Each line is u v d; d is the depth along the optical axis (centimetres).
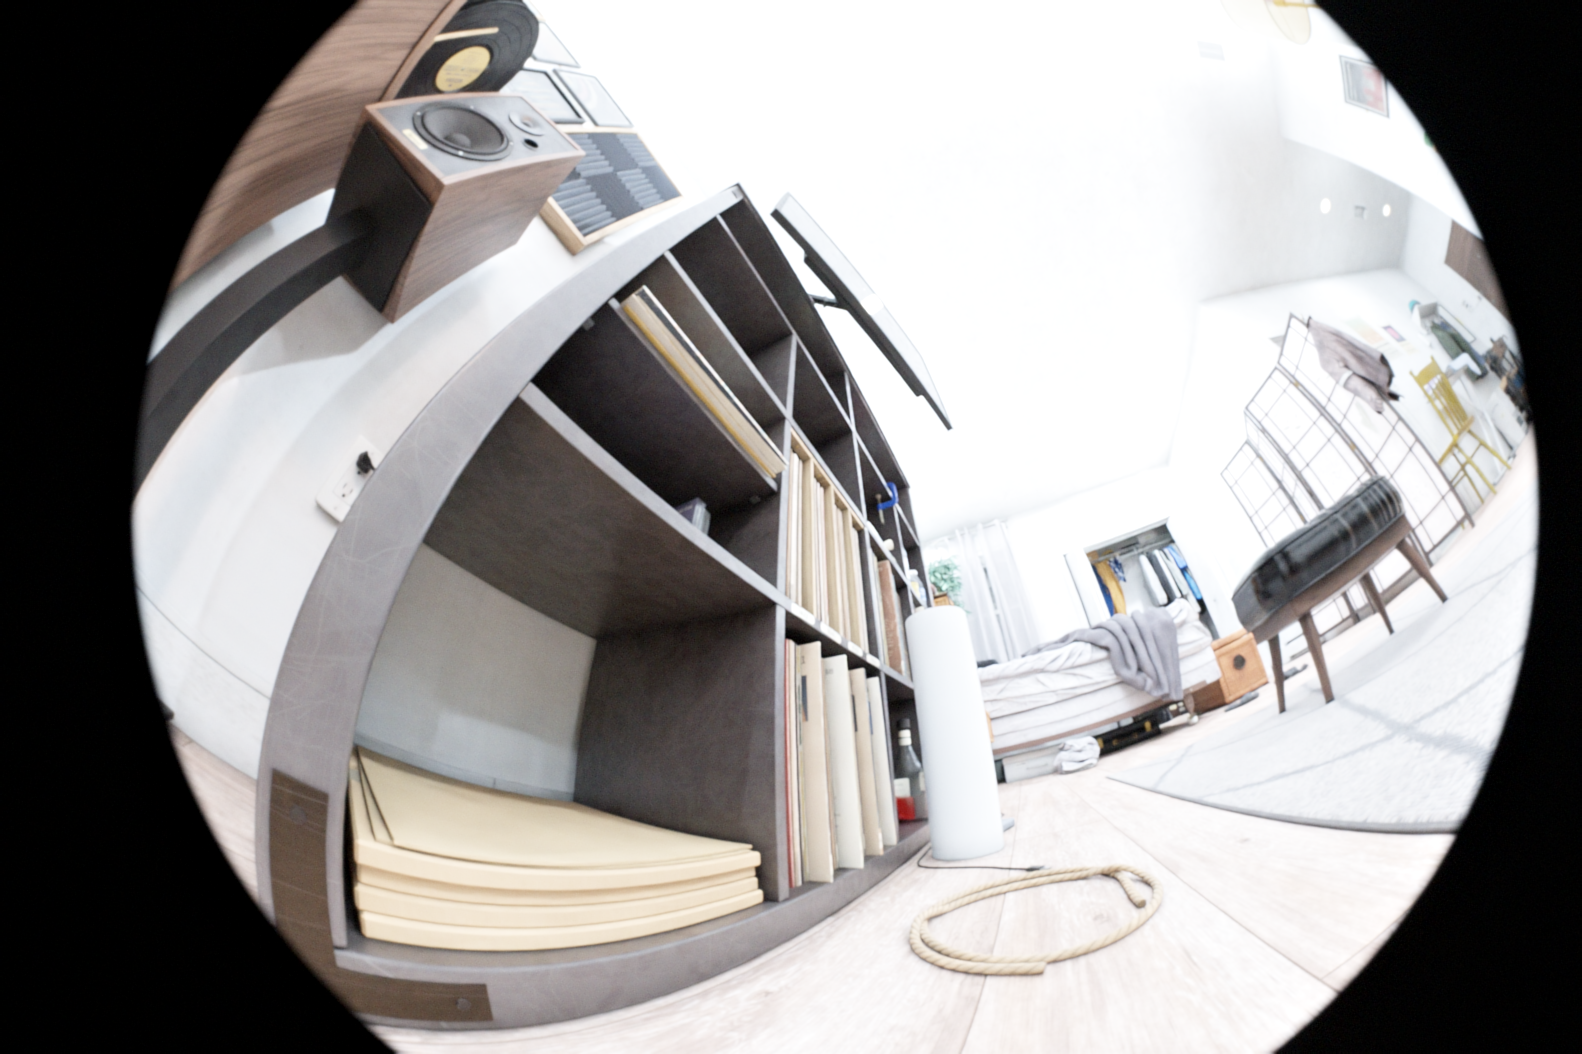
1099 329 243.6
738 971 15.3
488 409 17.6
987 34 91.2
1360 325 102.1
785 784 36.7
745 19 87.0
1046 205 174.8
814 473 77.5
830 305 131.6
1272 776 22.2
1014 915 21.5
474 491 27.0
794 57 109.5
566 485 27.6
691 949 14.2
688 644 47.5
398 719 23.3
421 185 16.5
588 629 52.8
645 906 15.6
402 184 14.7
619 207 88.5
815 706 44.9
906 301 235.7
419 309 35.3
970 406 307.6
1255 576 56.1
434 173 16.4
